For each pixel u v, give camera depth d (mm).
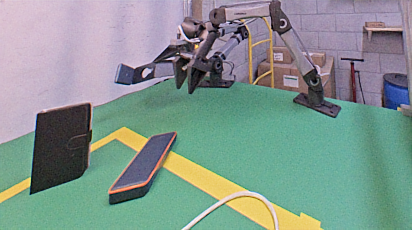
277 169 388
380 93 1726
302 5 2123
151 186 358
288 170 384
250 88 811
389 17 1737
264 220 293
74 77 658
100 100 707
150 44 890
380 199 320
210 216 302
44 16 588
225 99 714
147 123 571
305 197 327
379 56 1751
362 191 335
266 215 300
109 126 561
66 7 637
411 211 299
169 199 332
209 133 513
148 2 897
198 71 521
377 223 284
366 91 1778
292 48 624
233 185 355
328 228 280
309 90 642
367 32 1811
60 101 615
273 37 2182
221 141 479
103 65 723
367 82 1778
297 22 2135
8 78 520
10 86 521
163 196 338
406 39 577
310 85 613
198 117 595
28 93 547
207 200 328
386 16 1748
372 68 1768
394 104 1422
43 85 576
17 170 408
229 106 659
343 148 440
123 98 753
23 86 539
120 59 782
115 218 303
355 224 284
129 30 825
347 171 377
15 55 533
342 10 1926
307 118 569
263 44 1912
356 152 427
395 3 1724
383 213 298
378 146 443
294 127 527
